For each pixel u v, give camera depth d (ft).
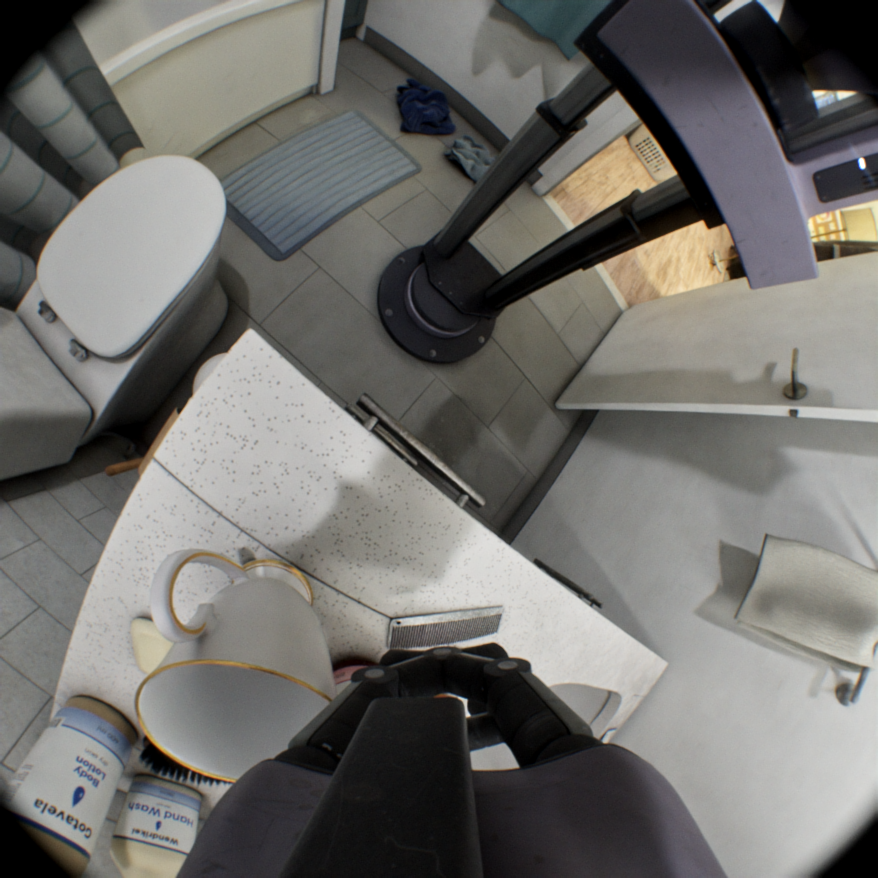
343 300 3.022
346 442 0.552
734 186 0.513
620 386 3.358
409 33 2.016
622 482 3.145
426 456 0.802
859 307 1.080
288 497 0.519
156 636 0.387
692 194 0.918
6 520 0.566
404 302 3.142
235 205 2.304
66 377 1.080
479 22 1.621
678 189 1.021
